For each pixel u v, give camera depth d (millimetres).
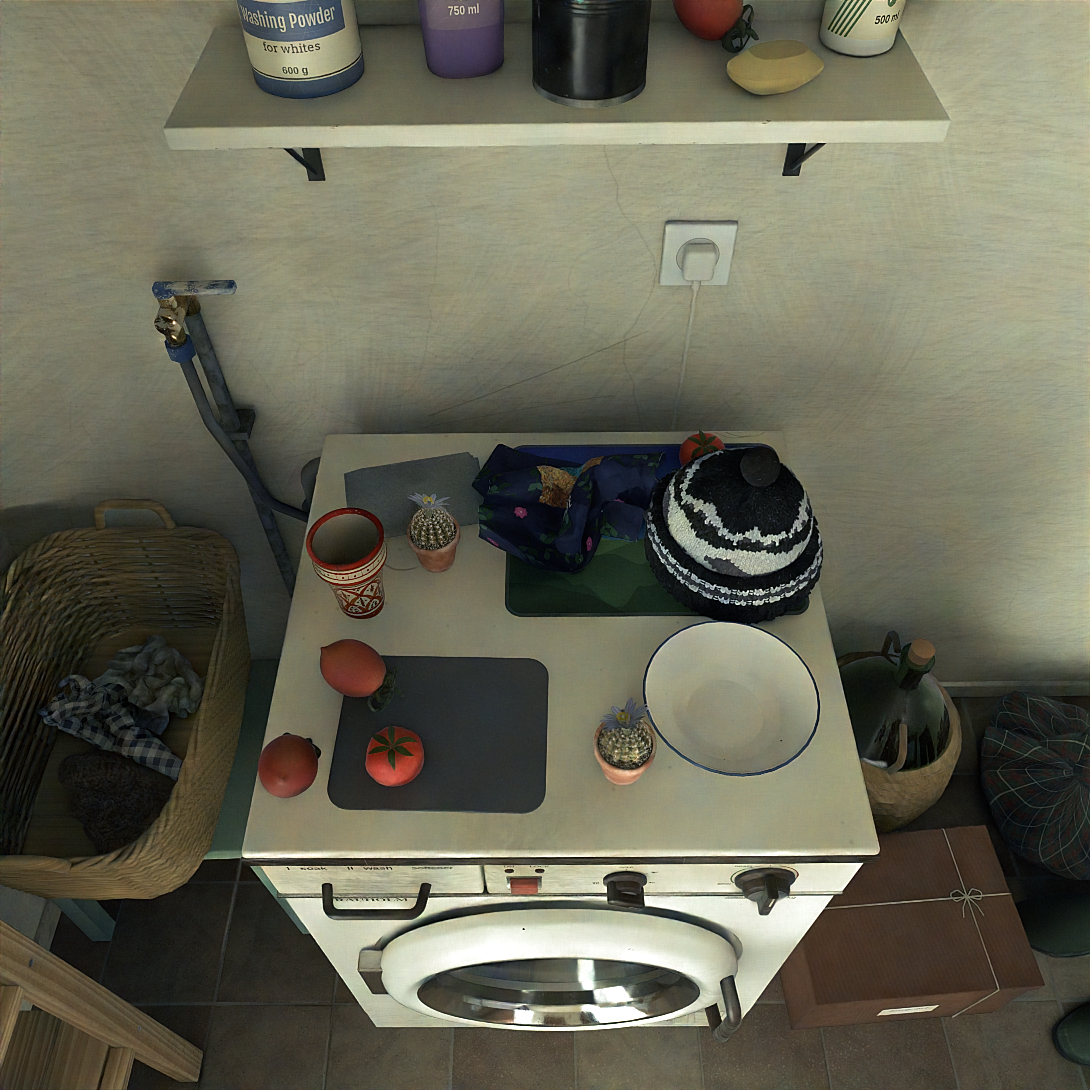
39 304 1154
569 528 1056
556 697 964
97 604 1466
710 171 1017
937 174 1020
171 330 1056
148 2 881
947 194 1039
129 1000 1567
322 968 1597
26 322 1176
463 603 1039
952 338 1198
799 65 780
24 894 1563
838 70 825
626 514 1053
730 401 1284
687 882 941
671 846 864
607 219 1064
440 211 1055
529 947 996
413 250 1095
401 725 942
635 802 892
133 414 1302
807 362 1230
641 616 1026
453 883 943
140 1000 1567
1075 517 1480
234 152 999
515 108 787
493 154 1002
